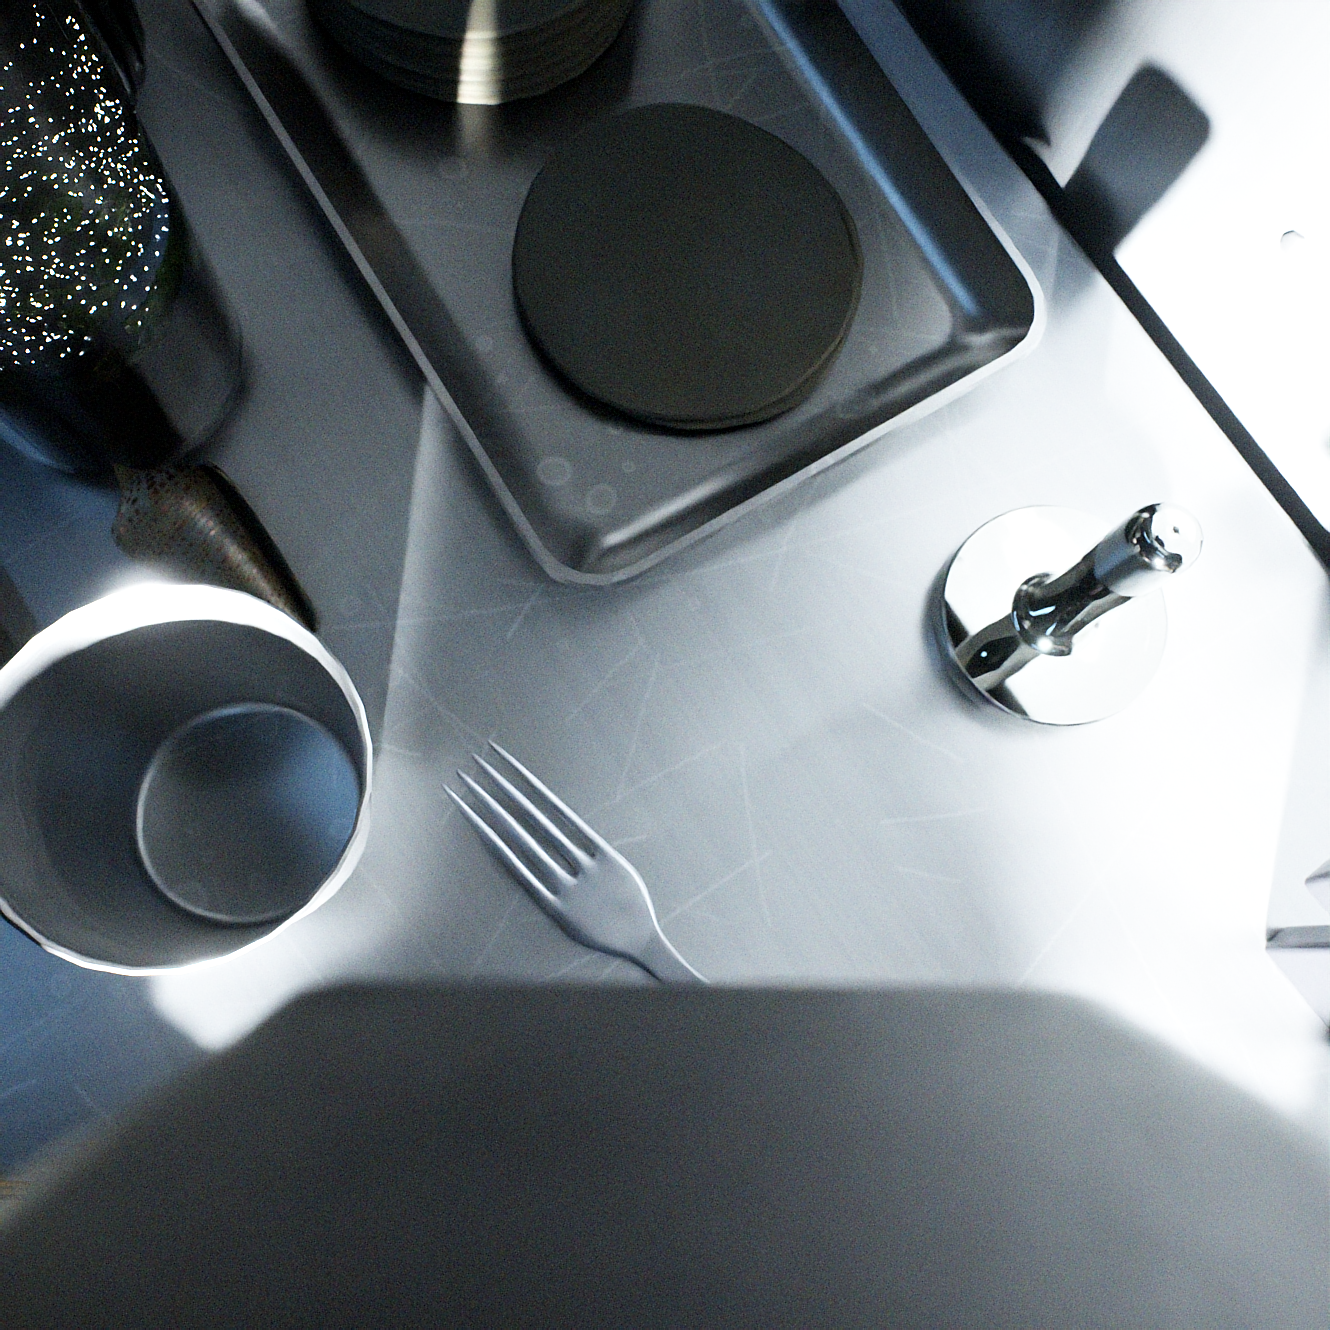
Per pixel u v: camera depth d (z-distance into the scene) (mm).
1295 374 342
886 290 360
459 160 356
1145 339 368
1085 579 300
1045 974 327
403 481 339
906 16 384
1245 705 347
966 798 334
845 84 366
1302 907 336
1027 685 333
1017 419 359
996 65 377
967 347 355
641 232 350
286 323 345
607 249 348
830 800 331
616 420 344
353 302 348
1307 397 343
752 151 358
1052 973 327
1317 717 348
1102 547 290
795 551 345
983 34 374
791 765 332
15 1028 302
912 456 354
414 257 349
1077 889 332
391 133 356
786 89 370
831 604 343
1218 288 349
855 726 336
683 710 333
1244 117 313
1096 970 328
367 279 331
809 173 358
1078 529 344
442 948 315
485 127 359
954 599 336
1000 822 334
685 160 355
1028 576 340
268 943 311
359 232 340
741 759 331
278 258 349
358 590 332
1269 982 331
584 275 345
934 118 377
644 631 336
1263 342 346
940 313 360
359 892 316
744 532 345
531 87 359
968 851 332
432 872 318
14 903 243
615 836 324
